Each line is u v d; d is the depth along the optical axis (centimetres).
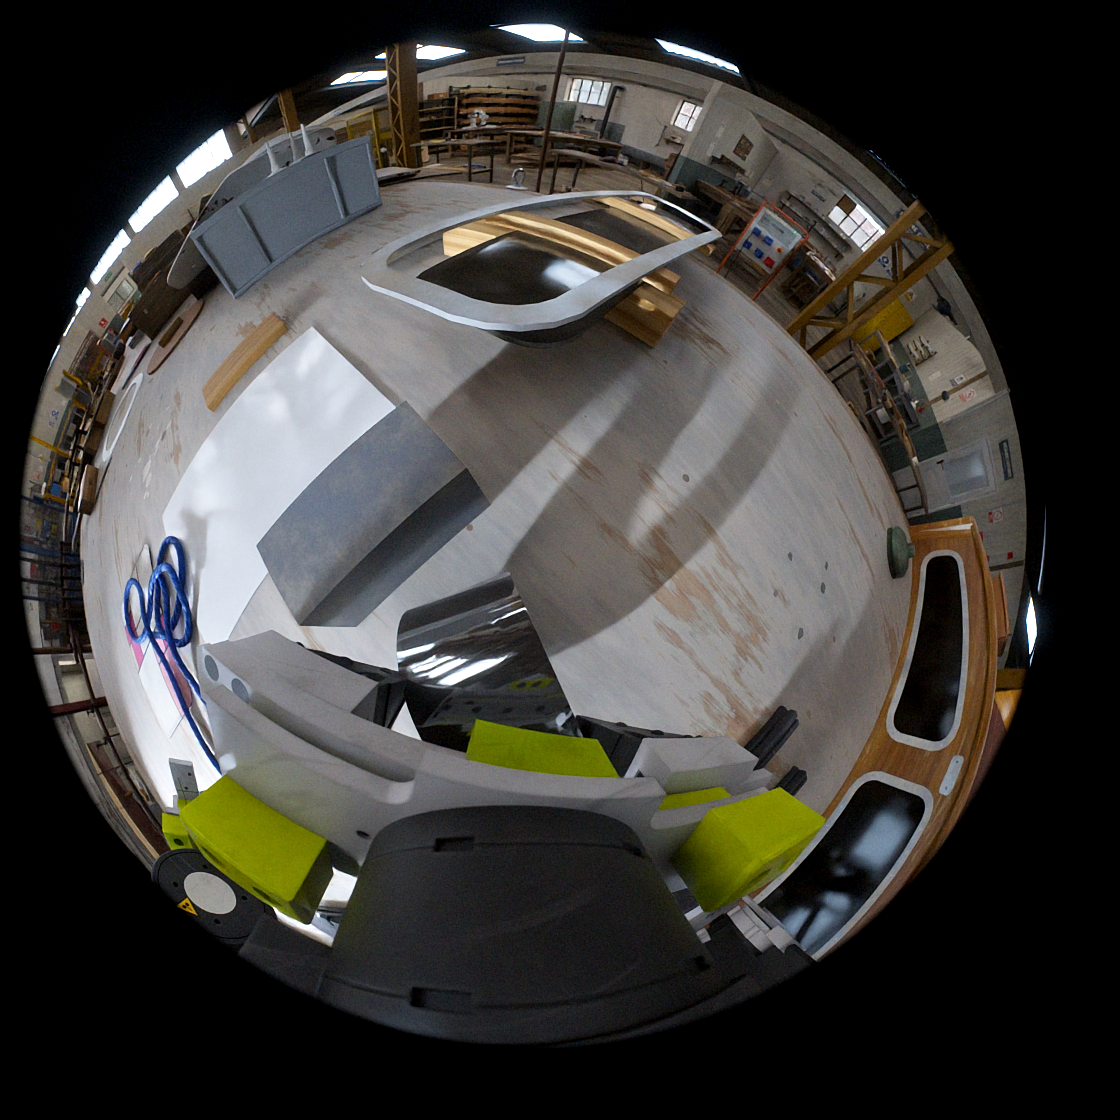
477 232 23.2
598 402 26.3
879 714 26.1
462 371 25.3
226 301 24.2
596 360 27.2
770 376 31.8
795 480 28.6
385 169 38.1
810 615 26.0
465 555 22.8
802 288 226.2
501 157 248.0
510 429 24.8
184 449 20.1
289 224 19.8
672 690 22.9
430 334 25.8
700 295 33.7
